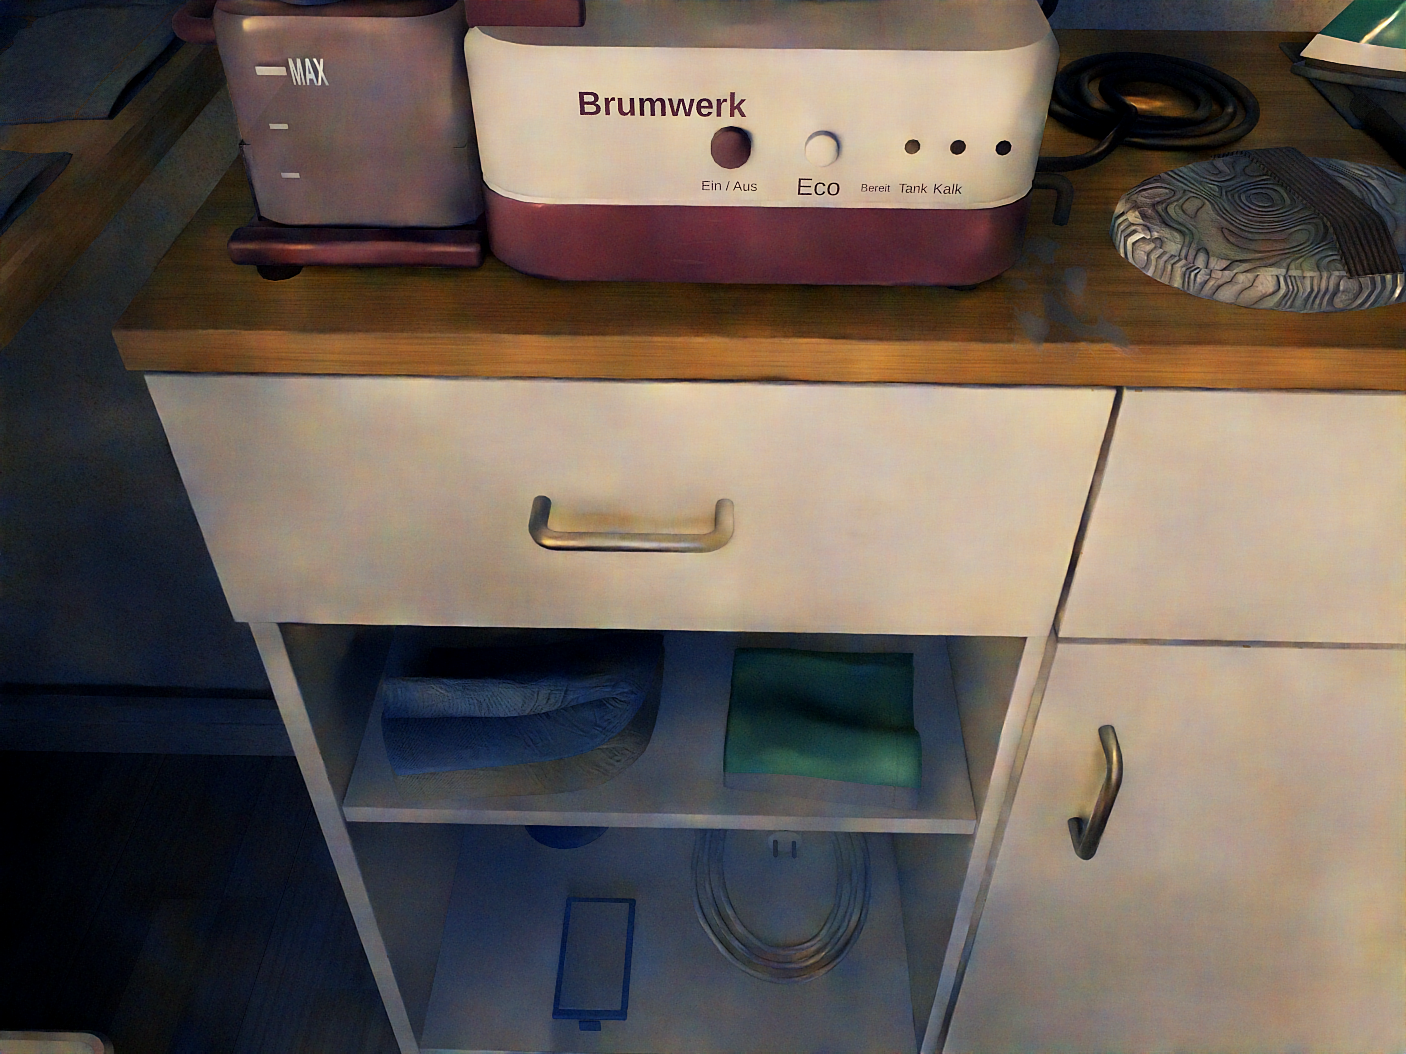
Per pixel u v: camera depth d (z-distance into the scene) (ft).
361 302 1.923
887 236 1.847
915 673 3.128
